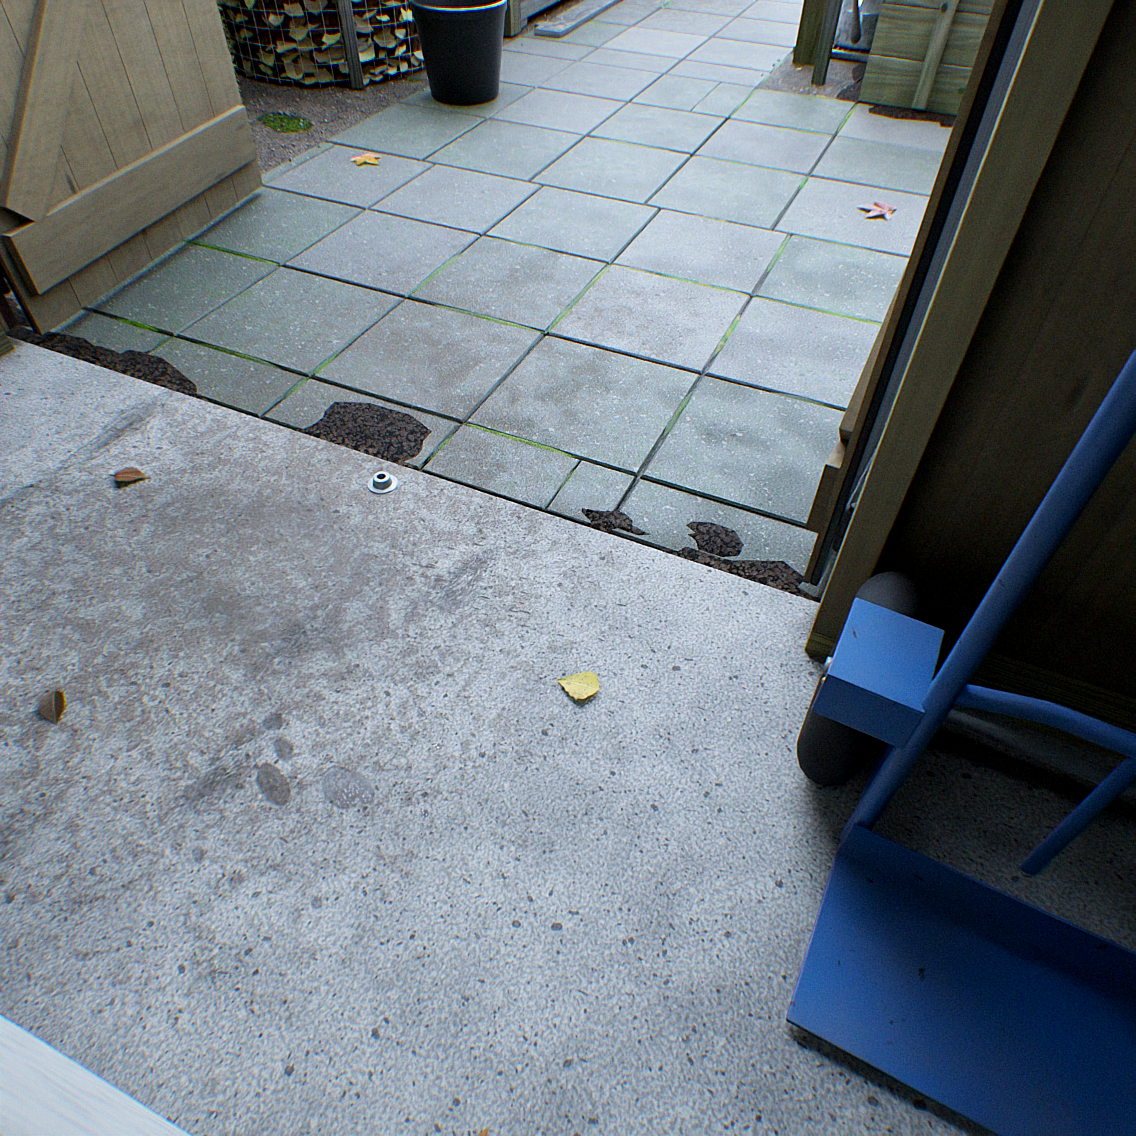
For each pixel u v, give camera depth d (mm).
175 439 1443
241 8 2688
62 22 1512
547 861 919
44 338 1674
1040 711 696
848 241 2019
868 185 2266
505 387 1572
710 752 1017
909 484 881
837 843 936
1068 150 683
